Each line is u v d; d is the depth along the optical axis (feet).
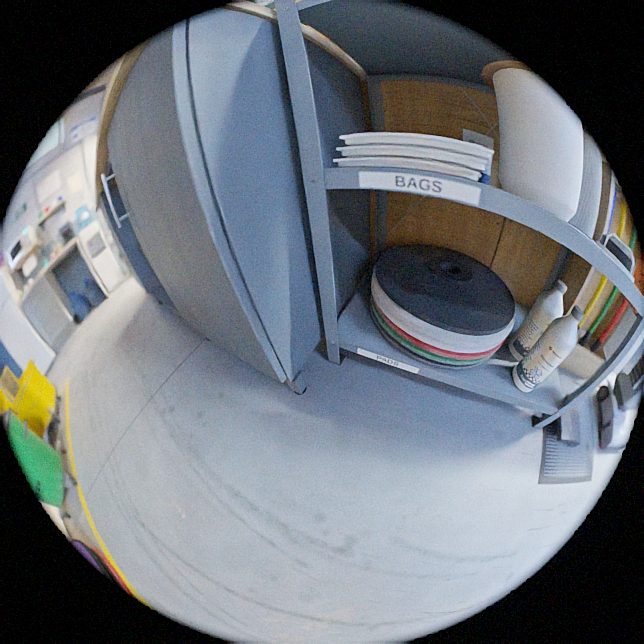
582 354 0.817
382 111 1.120
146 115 0.255
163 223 0.744
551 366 0.658
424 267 1.441
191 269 0.904
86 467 0.783
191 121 0.311
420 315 1.141
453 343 1.059
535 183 0.341
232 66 0.231
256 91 0.397
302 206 0.981
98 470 0.851
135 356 2.277
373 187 0.704
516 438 0.945
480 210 1.361
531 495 0.472
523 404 0.906
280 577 0.526
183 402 1.698
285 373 1.384
